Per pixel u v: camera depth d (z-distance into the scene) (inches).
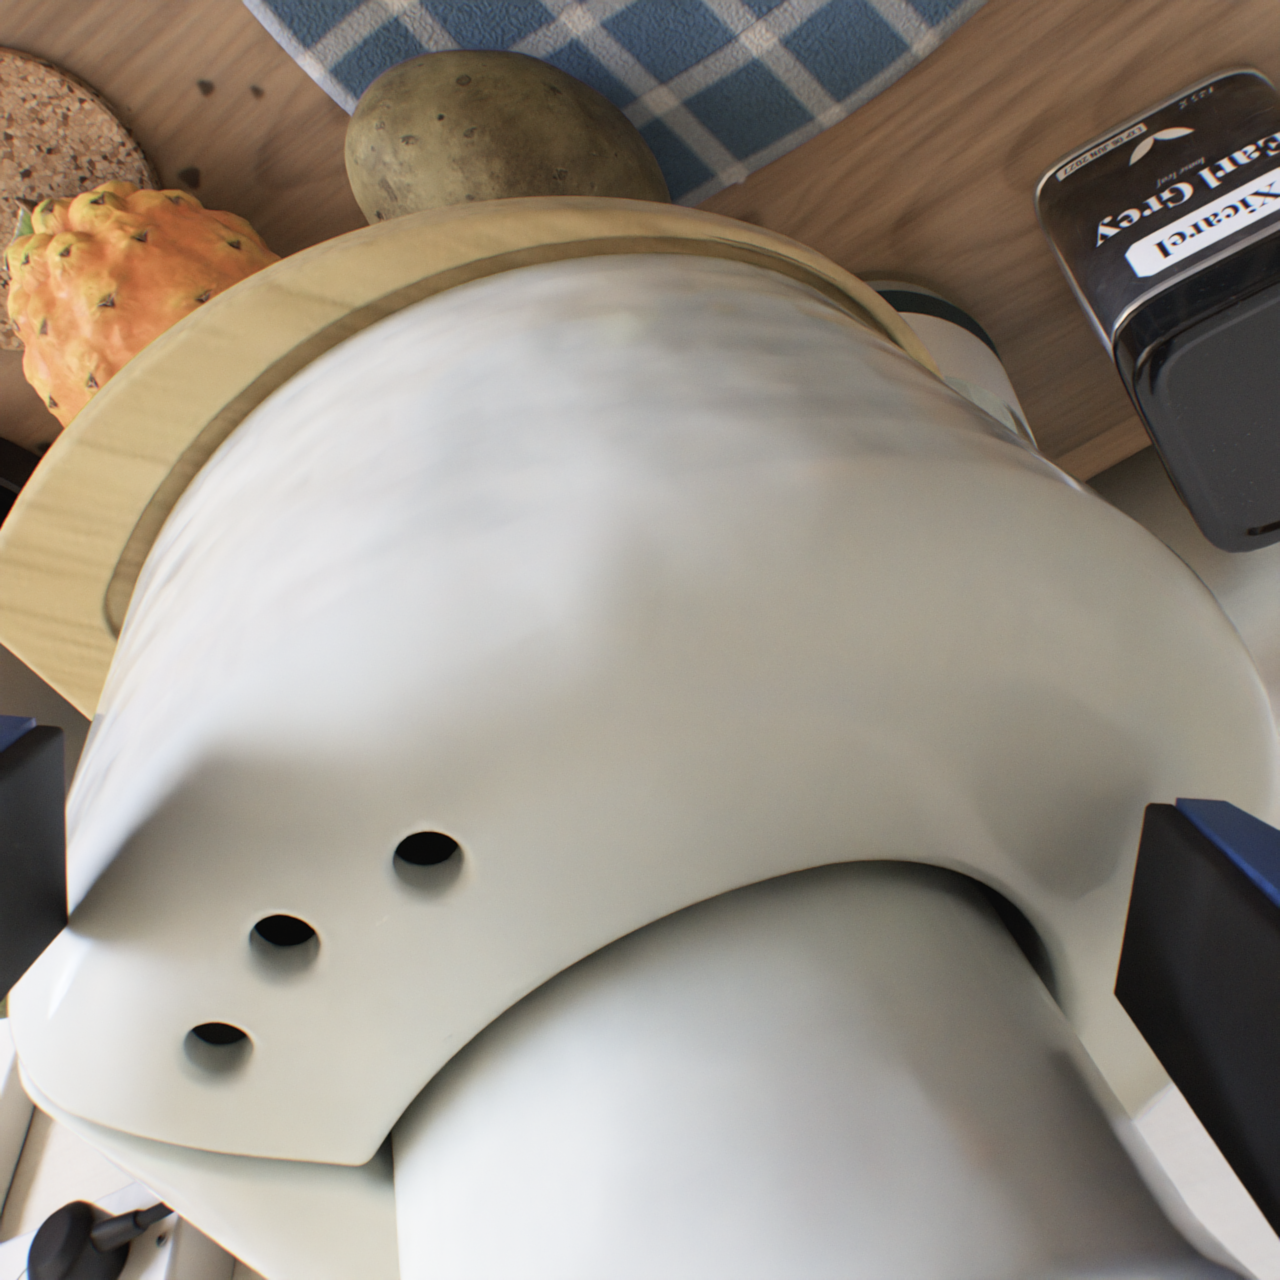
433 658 3.48
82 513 6.18
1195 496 15.66
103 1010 3.63
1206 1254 2.77
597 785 3.49
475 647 3.47
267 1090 3.70
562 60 17.01
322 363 5.98
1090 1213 2.79
